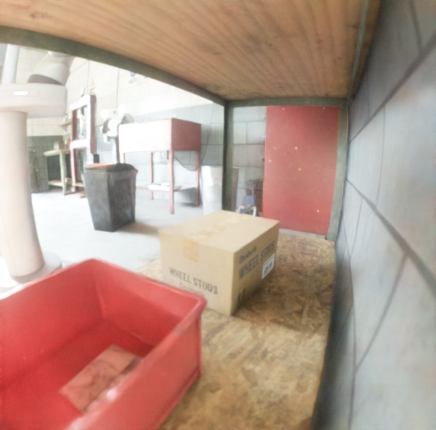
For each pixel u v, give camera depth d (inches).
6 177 21.44
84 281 16.38
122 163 60.97
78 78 130.60
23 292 11.44
